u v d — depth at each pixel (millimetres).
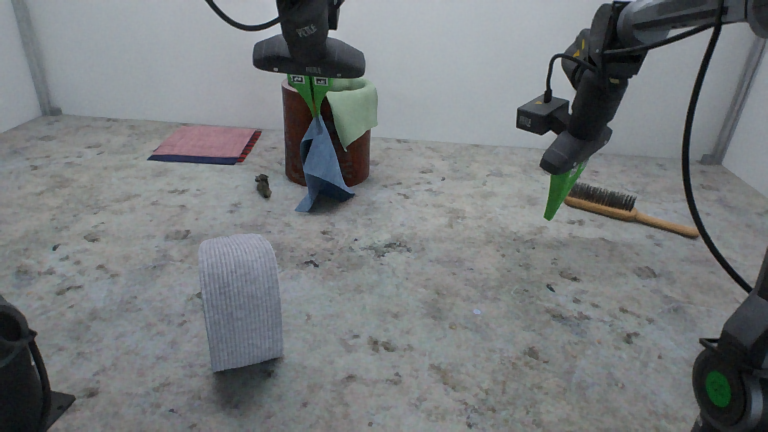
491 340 607
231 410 497
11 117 1146
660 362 589
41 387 472
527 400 528
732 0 383
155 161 1029
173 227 802
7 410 434
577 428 500
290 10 535
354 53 654
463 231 840
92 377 525
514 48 1114
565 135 693
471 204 931
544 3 1068
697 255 811
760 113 1068
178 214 840
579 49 679
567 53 698
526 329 628
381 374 550
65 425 473
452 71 1146
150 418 484
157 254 732
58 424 473
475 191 982
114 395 506
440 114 1194
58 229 778
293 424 487
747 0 370
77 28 1157
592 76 641
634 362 587
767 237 878
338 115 864
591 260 780
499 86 1155
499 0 1071
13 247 728
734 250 831
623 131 1184
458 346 595
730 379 377
